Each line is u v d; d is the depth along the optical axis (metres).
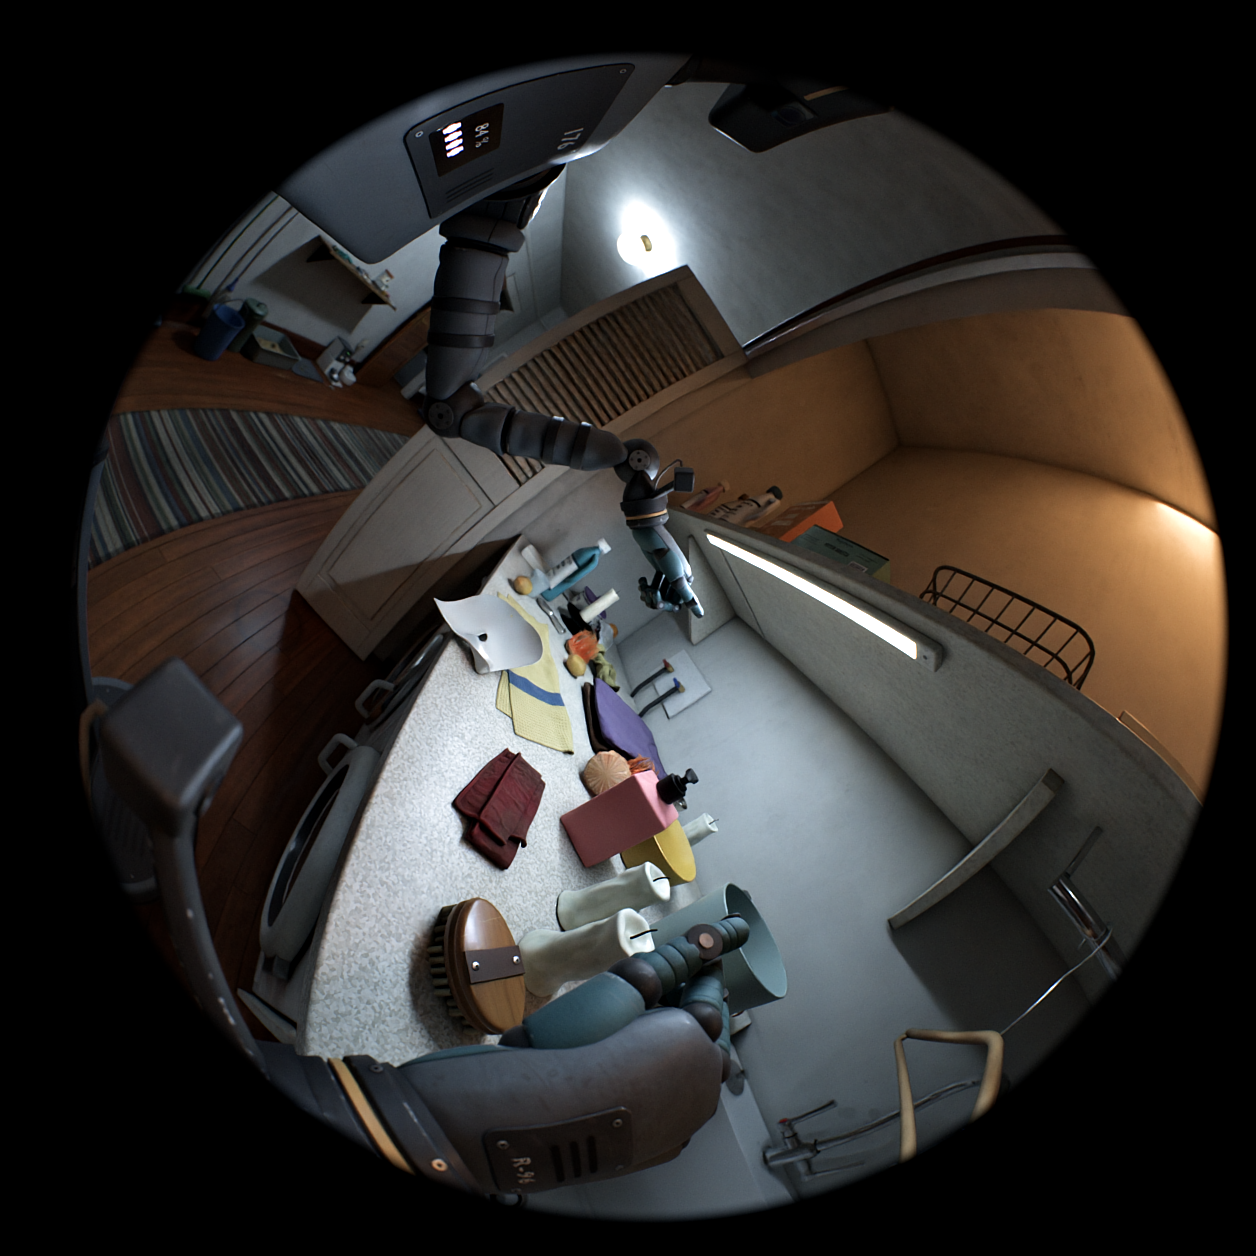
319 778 0.693
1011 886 0.242
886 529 1.030
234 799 0.400
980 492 0.826
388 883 0.154
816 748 0.678
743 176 0.659
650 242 1.533
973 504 0.819
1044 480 0.632
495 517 1.036
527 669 0.581
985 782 0.269
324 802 0.461
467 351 0.253
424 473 0.909
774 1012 0.328
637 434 1.106
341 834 0.283
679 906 0.468
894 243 0.544
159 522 0.323
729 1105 0.178
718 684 1.008
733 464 1.284
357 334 1.685
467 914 0.160
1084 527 0.448
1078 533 0.460
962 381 0.802
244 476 0.748
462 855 0.229
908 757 0.470
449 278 0.182
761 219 0.868
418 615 1.204
